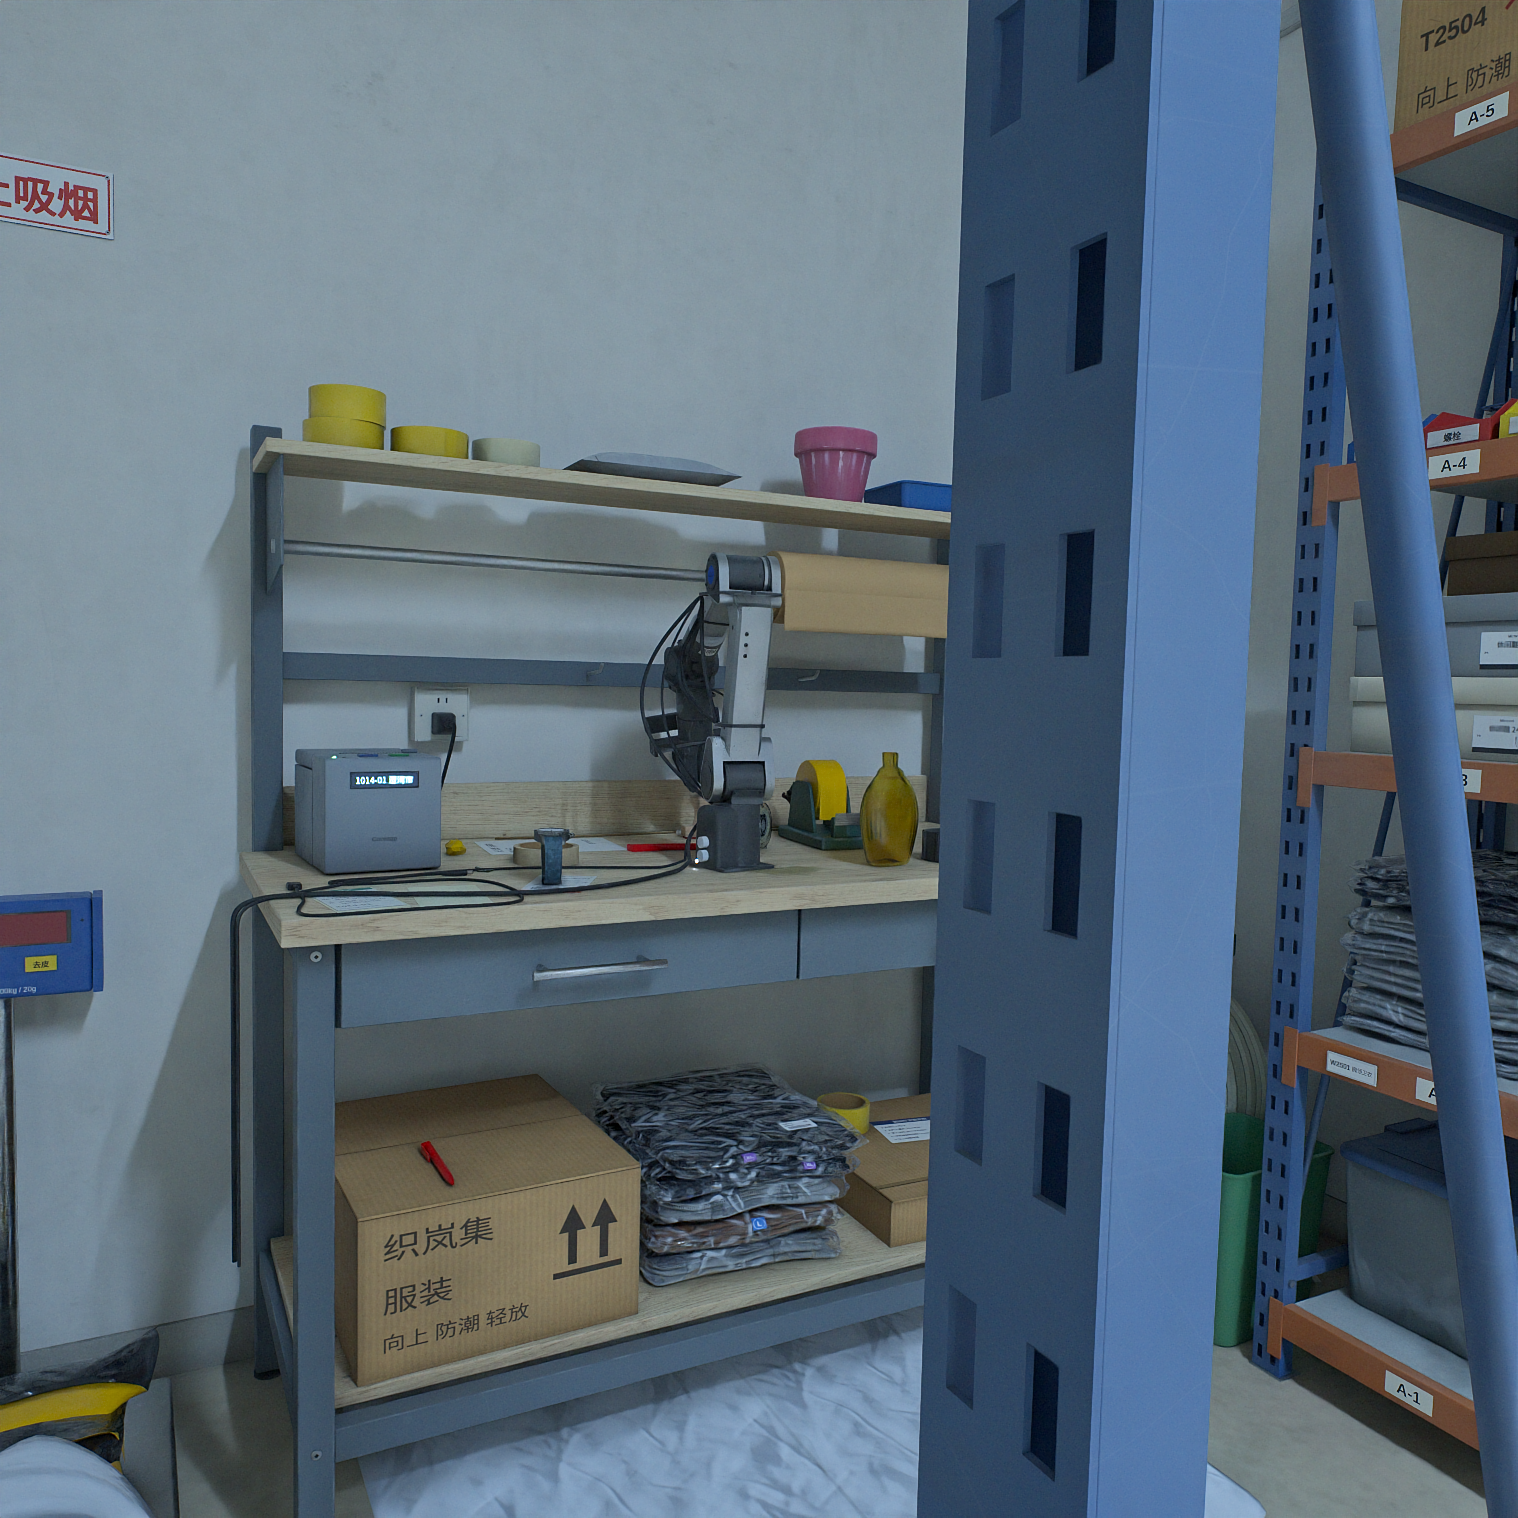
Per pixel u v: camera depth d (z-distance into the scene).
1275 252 2.459
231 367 1.752
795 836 1.984
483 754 1.966
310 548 1.634
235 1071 1.359
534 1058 2.044
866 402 2.260
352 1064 1.903
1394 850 2.240
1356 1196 1.850
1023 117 0.222
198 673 1.760
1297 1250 1.861
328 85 1.786
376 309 1.840
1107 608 0.204
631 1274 1.584
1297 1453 1.683
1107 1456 0.212
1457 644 1.656
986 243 0.232
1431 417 1.717
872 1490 1.582
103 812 1.715
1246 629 0.214
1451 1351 1.730
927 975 2.350
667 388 2.071
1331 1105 2.364
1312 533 1.794
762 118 2.119
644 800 2.066
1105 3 0.242
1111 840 0.204
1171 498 0.203
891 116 2.242
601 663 1.912
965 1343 0.257
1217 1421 1.752
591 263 1.993
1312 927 1.824
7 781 1.658
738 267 2.118
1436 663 0.270
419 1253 1.439
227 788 1.789
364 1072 1.912
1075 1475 0.213
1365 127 0.248
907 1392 1.805
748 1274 1.707
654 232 2.041
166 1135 1.783
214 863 1.788
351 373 1.830
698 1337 1.574
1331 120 0.250
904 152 2.261
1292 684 1.827
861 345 2.246
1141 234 0.197
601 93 1.981
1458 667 1.655
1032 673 0.221
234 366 1.754
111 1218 1.757
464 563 1.735
